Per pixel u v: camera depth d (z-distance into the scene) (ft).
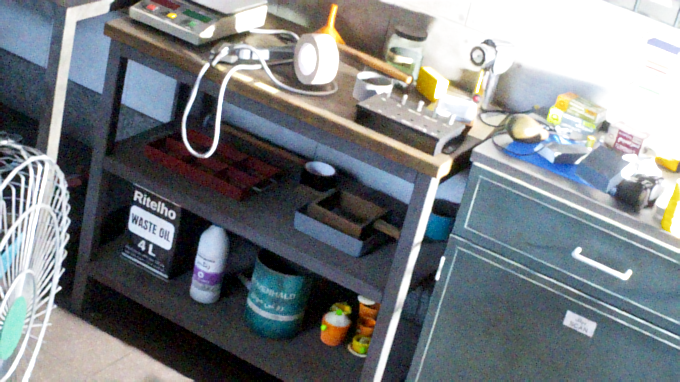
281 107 9.404
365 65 10.229
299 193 10.302
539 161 8.974
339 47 10.341
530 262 8.915
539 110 9.977
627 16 9.567
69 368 10.455
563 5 9.808
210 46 10.042
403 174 9.092
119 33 9.994
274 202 10.431
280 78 9.729
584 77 9.892
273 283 10.308
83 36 12.407
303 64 9.795
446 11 10.339
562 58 9.941
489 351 9.289
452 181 10.767
